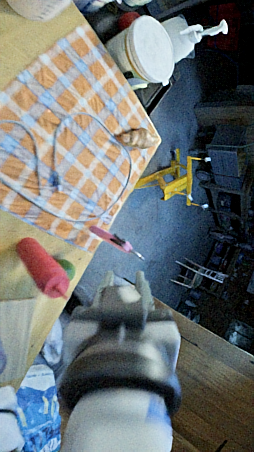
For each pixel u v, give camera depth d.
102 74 0.376
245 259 4.379
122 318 0.105
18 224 0.352
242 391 1.032
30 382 0.691
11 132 0.289
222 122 2.202
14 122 0.283
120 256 2.025
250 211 2.867
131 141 0.468
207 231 4.084
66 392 0.077
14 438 0.171
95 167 0.451
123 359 0.074
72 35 0.291
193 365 1.336
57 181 0.378
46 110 0.320
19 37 0.229
